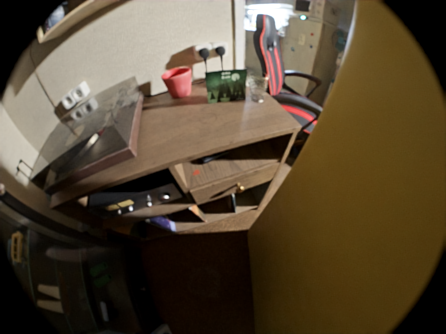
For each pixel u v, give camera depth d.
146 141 0.372
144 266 0.819
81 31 0.170
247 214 1.024
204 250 0.897
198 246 0.912
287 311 0.233
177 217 0.940
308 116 0.894
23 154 0.259
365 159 0.100
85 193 0.291
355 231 0.110
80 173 0.272
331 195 0.160
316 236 0.188
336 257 0.133
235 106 0.436
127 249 0.698
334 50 0.945
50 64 0.171
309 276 0.187
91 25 0.178
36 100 0.219
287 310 0.235
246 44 2.114
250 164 0.512
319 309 0.129
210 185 0.495
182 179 0.424
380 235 0.073
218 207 0.971
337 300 0.102
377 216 0.082
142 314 0.465
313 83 1.330
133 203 0.505
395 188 0.063
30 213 0.162
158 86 0.534
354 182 0.118
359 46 0.063
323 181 0.178
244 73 0.374
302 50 1.121
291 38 1.145
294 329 0.172
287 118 0.399
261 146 0.555
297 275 0.230
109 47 0.298
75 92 0.331
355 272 0.092
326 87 1.417
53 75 0.218
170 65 0.477
